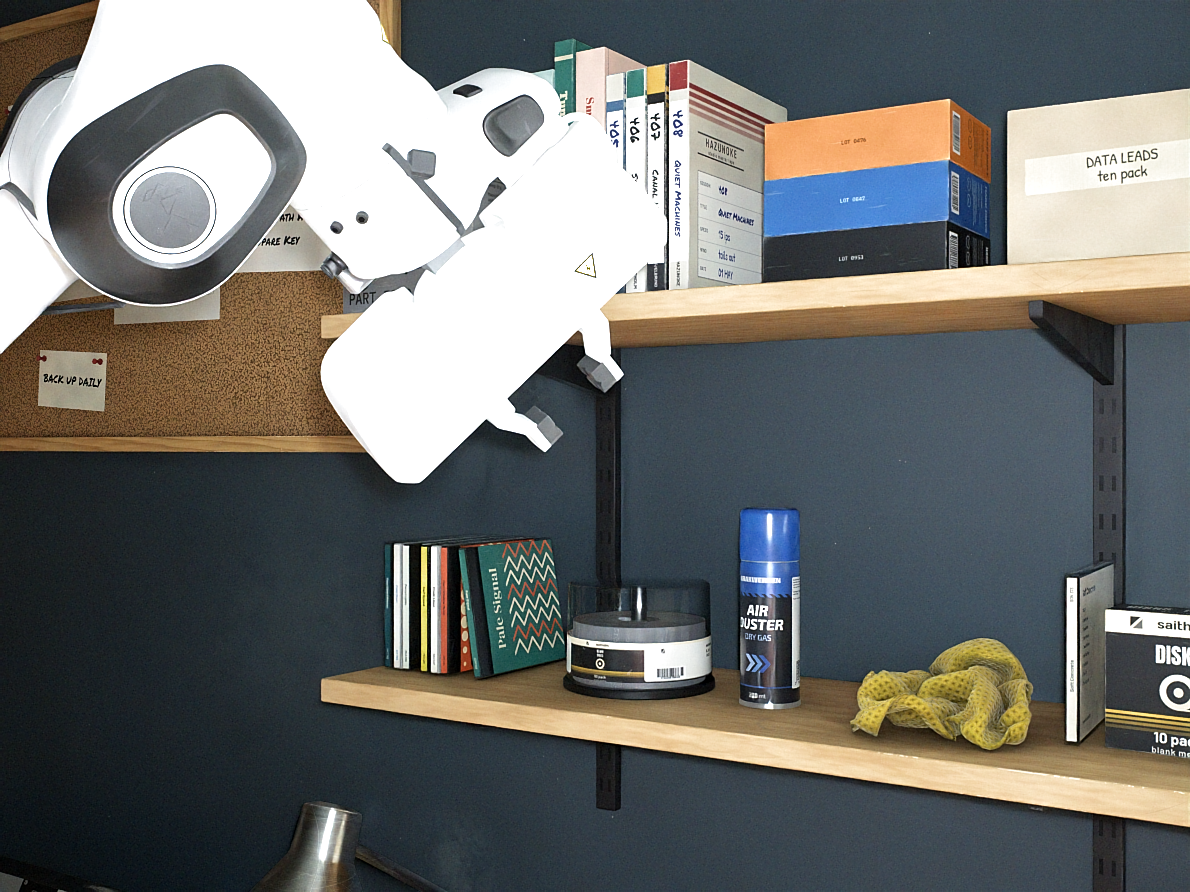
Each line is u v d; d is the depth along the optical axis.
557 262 0.685
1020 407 1.156
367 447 0.673
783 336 1.217
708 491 1.323
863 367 1.234
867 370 1.232
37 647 1.925
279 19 0.558
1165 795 0.840
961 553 1.184
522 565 1.305
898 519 1.216
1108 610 0.956
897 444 1.216
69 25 1.864
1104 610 1.045
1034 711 1.088
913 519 1.208
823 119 1.036
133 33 0.547
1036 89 1.148
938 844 1.196
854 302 0.954
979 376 1.175
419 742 1.530
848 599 1.243
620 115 1.101
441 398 0.680
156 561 1.781
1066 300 0.915
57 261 0.662
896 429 1.217
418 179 0.602
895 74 1.217
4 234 0.645
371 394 0.653
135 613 1.805
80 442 1.841
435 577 1.257
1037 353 1.148
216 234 0.564
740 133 1.141
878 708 0.976
